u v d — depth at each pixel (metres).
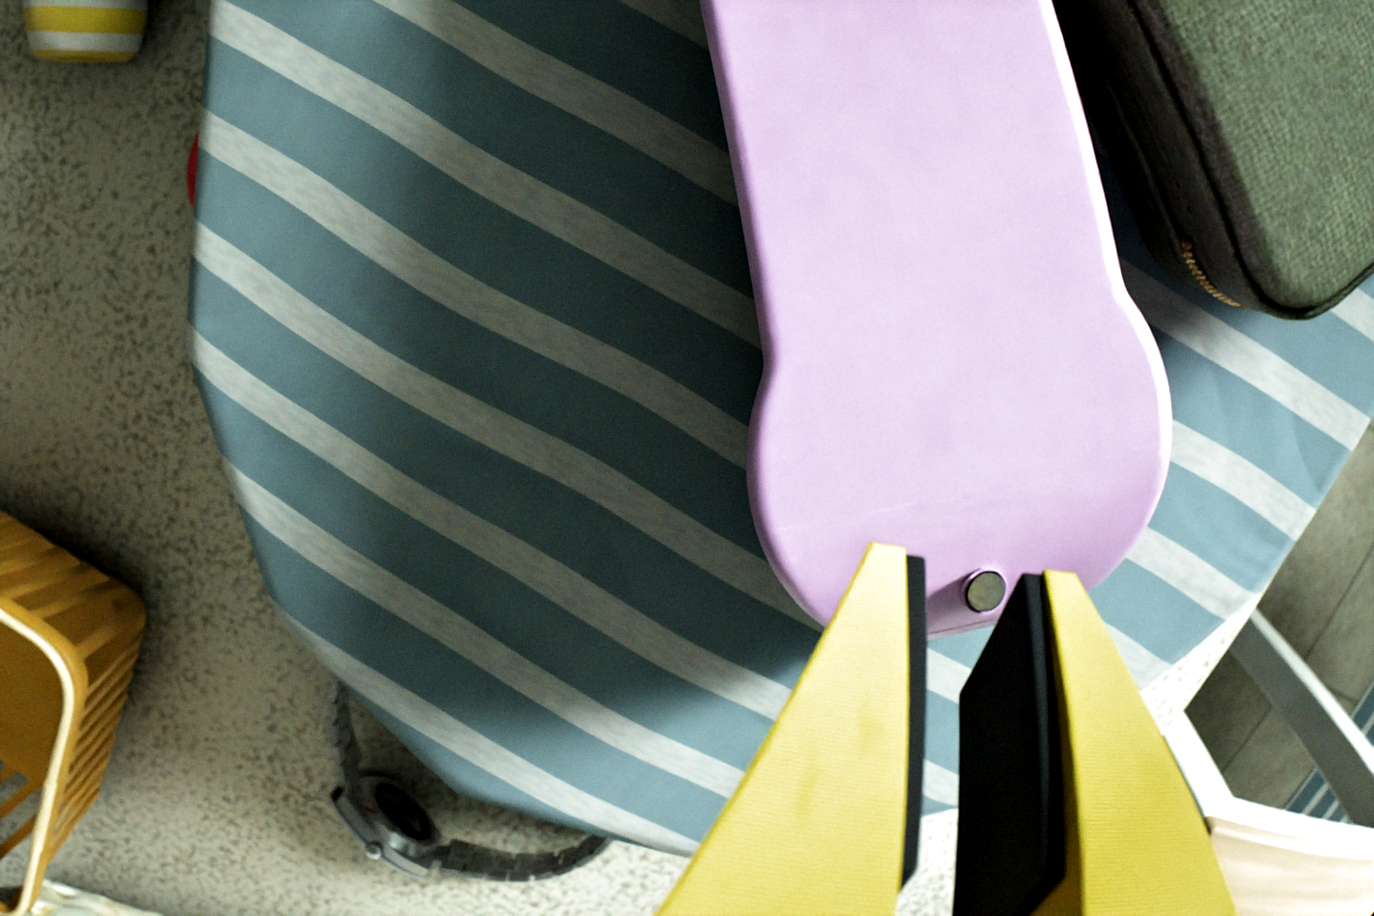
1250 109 0.134
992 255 0.139
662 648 0.214
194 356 0.246
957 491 0.132
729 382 0.211
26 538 0.367
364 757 0.352
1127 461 0.124
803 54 0.156
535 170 0.222
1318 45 0.130
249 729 0.364
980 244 0.140
